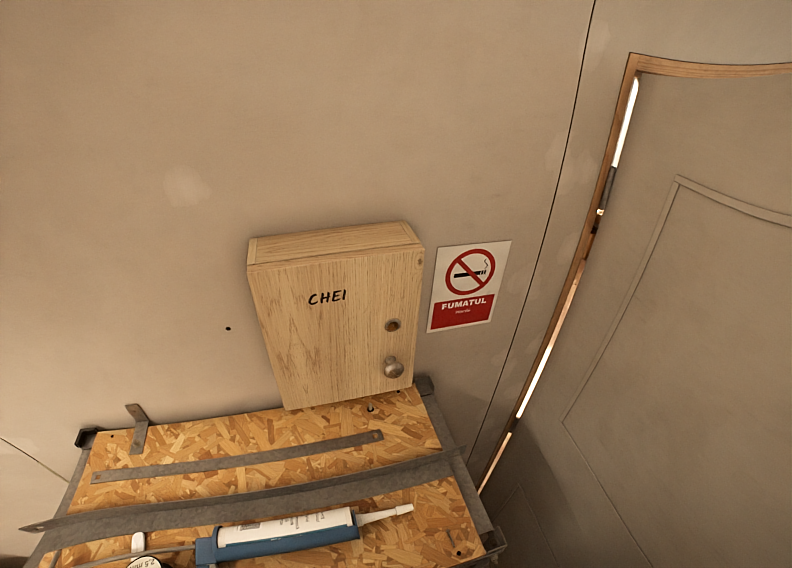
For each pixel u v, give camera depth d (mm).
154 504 503
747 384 391
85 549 461
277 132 429
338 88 415
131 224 440
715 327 430
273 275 444
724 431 423
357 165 483
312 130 439
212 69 361
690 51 482
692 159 429
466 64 431
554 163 558
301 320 498
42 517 803
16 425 587
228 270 526
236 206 472
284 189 476
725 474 425
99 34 304
